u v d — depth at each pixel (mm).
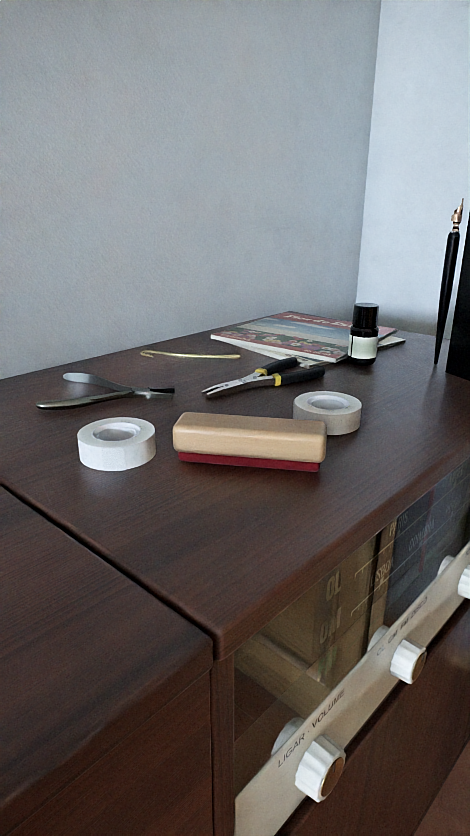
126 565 298
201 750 277
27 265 599
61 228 616
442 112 911
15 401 524
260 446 390
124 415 493
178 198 724
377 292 1078
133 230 686
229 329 755
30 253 598
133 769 240
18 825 190
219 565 297
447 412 504
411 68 924
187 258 762
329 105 899
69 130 595
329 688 399
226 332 739
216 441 394
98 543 316
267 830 370
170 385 569
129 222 679
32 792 191
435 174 945
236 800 327
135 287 710
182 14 659
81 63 585
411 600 485
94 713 213
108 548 311
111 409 507
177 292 764
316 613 404
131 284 705
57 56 566
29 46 544
